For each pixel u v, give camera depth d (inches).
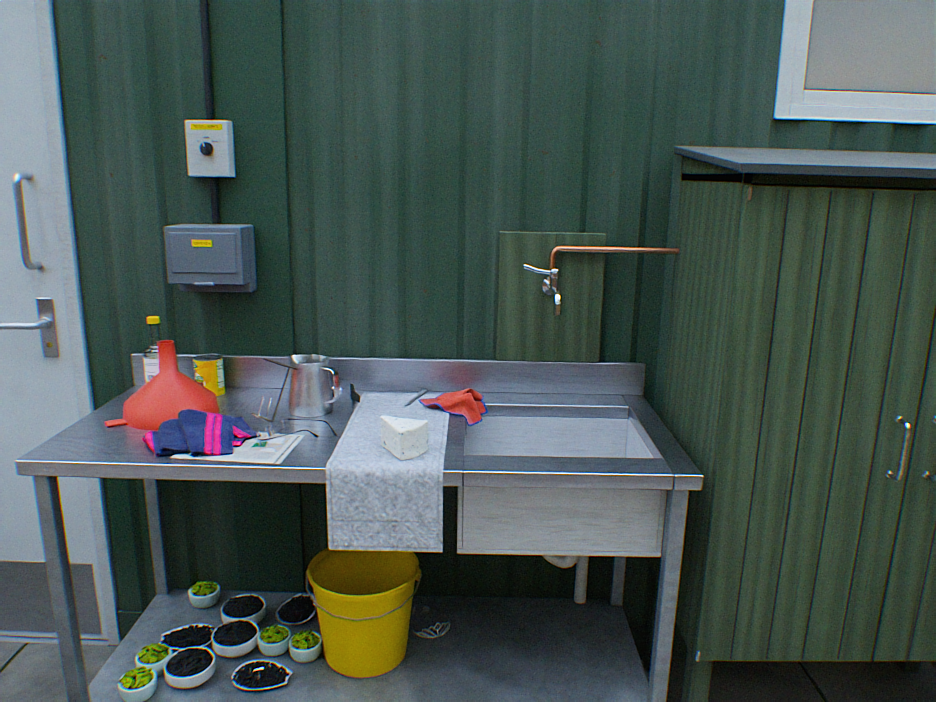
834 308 57.26
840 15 69.76
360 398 74.50
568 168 72.45
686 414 69.36
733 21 69.38
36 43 70.19
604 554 61.74
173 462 57.20
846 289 56.88
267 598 81.75
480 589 84.46
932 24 69.84
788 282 56.79
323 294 75.75
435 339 76.82
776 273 56.63
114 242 75.07
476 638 75.41
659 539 61.36
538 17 69.48
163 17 69.71
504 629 77.01
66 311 76.32
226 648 70.38
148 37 69.88
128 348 77.83
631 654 73.16
